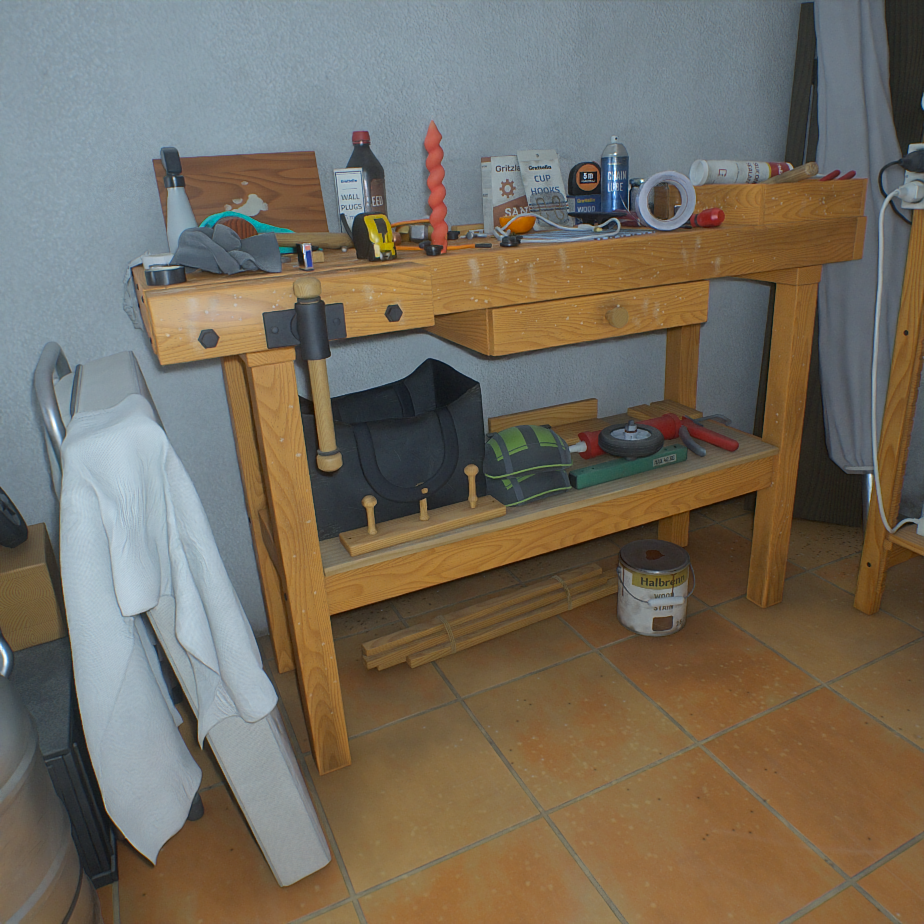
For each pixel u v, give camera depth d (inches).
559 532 53.82
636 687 57.51
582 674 59.27
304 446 42.65
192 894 42.13
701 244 50.52
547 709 55.63
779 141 75.45
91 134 49.54
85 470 29.01
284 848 40.93
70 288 51.85
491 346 46.32
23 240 49.72
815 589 68.88
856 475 78.53
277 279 36.78
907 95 68.90
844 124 66.73
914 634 61.42
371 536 47.95
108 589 30.29
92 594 29.76
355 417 58.01
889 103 66.46
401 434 50.40
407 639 61.50
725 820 45.12
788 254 54.34
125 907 41.46
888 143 65.90
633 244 48.09
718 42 68.70
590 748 51.58
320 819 46.95
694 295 51.71
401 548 47.82
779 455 61.02
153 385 56.38
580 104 64.65
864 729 51.55
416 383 58.93
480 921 39.79
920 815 44.34
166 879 43.15
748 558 75.02
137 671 34.55
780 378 59.26
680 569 61.58
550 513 52.30
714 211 51.37
